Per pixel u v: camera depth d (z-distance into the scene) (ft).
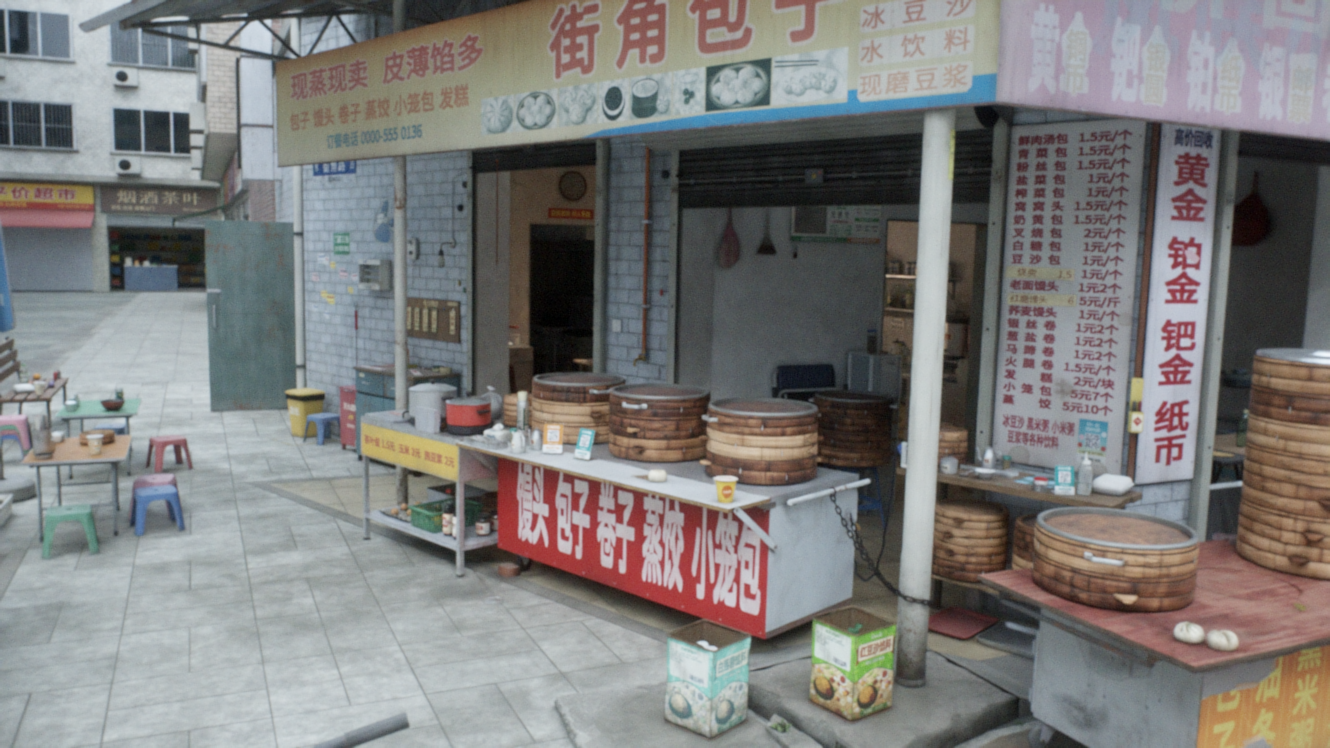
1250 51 13.614
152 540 20.272
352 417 29.231
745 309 22.664
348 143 21.938
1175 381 15.515
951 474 15.999
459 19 18.935
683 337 21.702
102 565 18.622
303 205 32.391
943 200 12.680
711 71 14.868
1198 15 13.134
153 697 13.259
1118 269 15.252
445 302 27.317
